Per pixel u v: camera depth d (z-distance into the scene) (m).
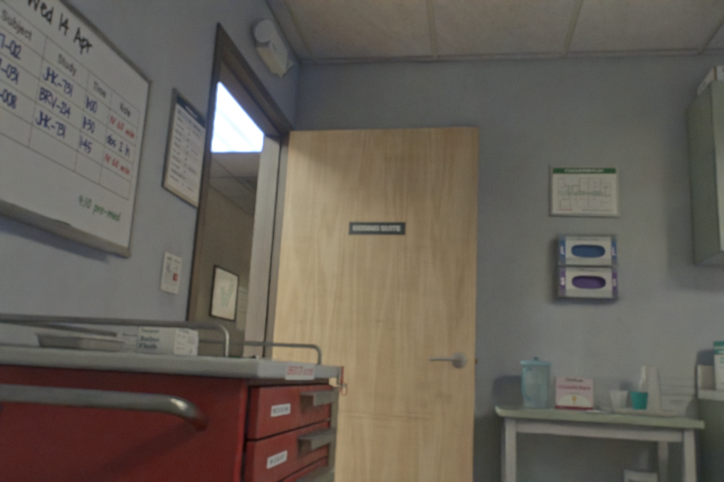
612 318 2.871
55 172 1.398
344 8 2.808
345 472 2.758
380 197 2.977
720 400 2.498
